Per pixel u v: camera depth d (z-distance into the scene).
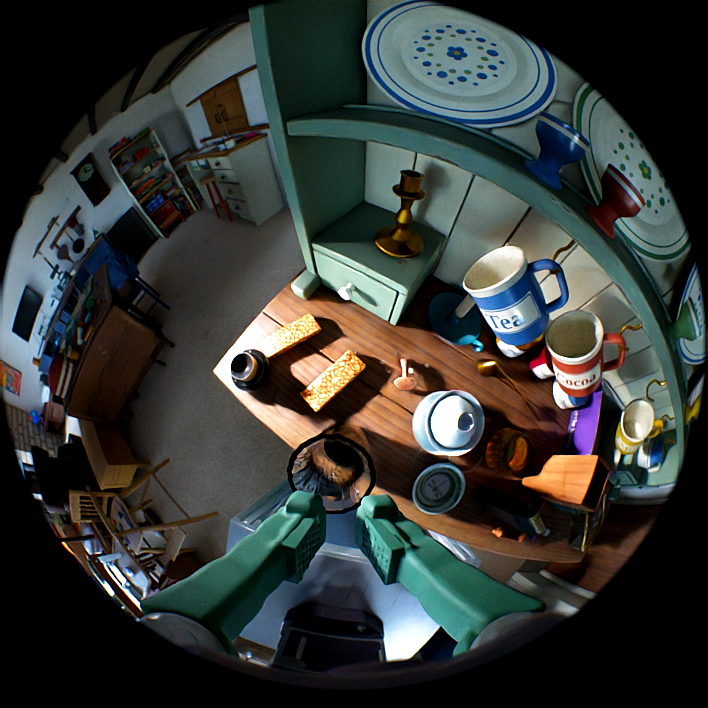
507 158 0.097
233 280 1.565
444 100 0.115
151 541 0.659
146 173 1.114
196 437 1.097
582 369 0.140
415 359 0.377
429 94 0.116
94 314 0.645
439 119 0.133
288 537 0.052
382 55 0.080
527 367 0.363
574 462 0.176
